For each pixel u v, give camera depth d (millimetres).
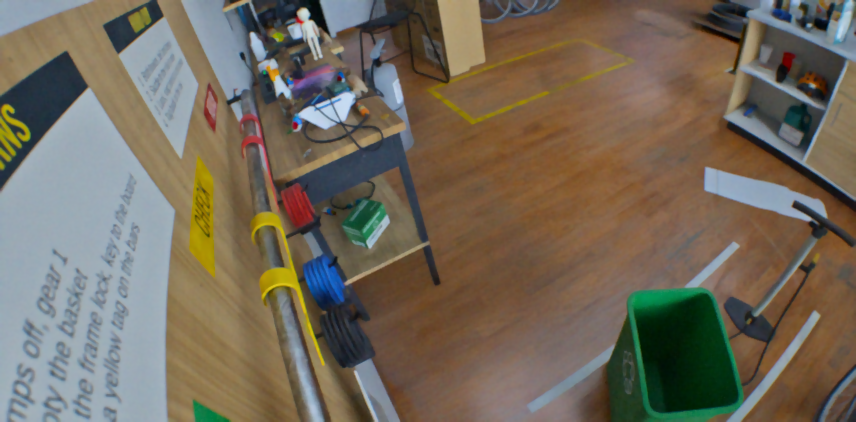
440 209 2168
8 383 80
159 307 216
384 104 1278
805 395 1020
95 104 217
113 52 271
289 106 1266
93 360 133
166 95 393
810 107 1776
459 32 3166
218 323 300
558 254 1798
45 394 95
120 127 251
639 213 1877
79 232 160
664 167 2087
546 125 2588
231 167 611
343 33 5225
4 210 107
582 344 1452
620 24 3898
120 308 173
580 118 2588
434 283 1786
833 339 1119
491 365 1469
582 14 4286
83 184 178
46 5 186
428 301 1746
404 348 1593
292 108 1294
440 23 3058
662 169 2078
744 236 1620
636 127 2412
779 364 1145
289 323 332
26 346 96
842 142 1444
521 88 3034
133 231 221
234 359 295
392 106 2394
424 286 1810
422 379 1477
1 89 118
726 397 804
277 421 310
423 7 3187
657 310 1078
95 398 122
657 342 1218
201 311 278
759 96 2122
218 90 755
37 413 87
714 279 1504
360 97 1344
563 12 4418
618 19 4034
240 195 595
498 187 2214
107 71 250
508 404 1341
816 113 1750
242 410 259
